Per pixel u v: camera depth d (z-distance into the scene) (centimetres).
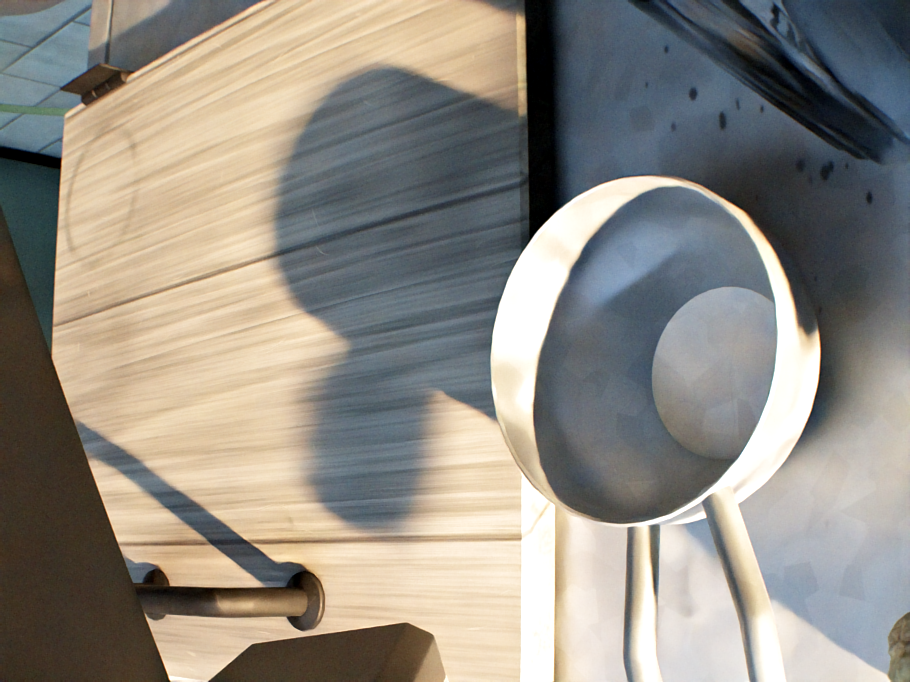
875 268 29.9
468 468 38.2
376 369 41.3
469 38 38.1
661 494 32.6
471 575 38.1
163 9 55.0
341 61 42.7
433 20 39.3
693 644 34.2
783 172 31.8
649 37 34.9
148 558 51.7
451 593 38.7
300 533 44.2
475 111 37.9
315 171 43.7
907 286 29.2
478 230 37.9
